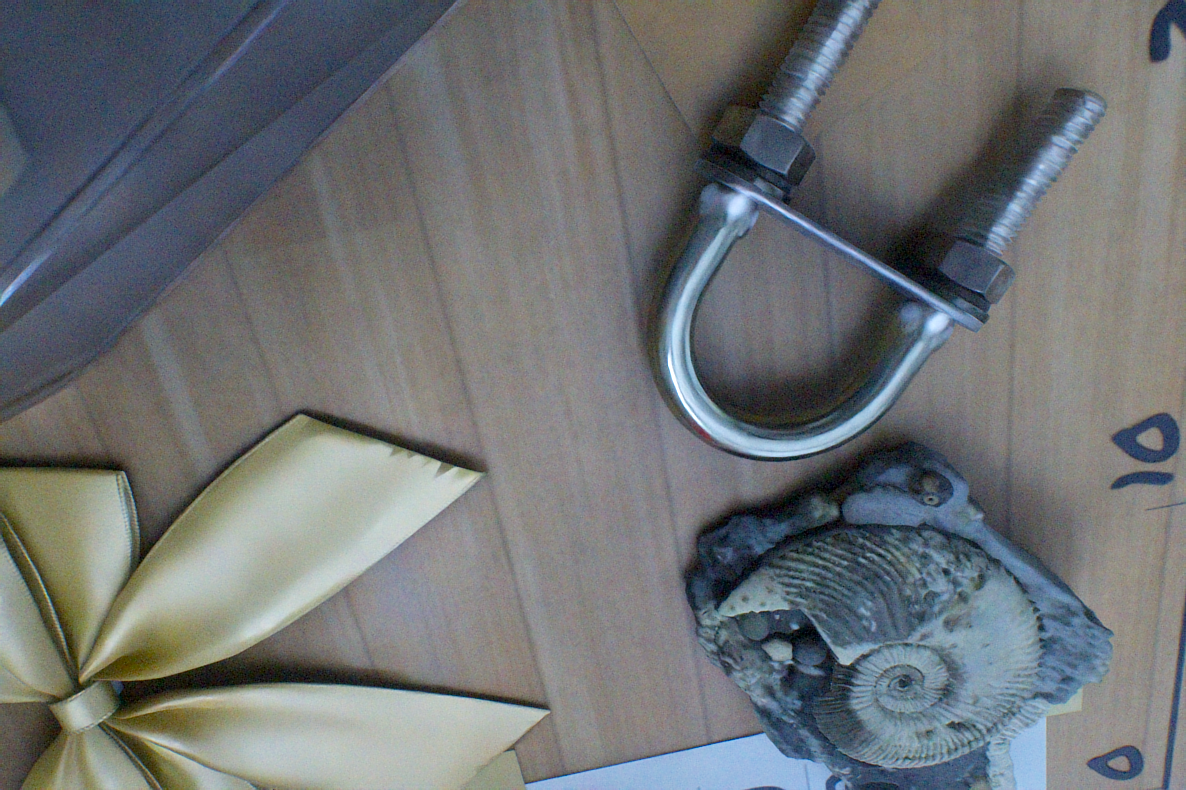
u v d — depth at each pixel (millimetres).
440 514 173
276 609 171
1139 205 156
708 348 162
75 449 163
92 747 176
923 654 166
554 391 164
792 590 164
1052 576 164
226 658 184
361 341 158
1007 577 162
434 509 168
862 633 164
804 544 165
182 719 184
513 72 141
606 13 138
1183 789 218
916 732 172
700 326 160
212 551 166
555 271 155
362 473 165
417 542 175
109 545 165
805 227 134
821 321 161
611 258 154
